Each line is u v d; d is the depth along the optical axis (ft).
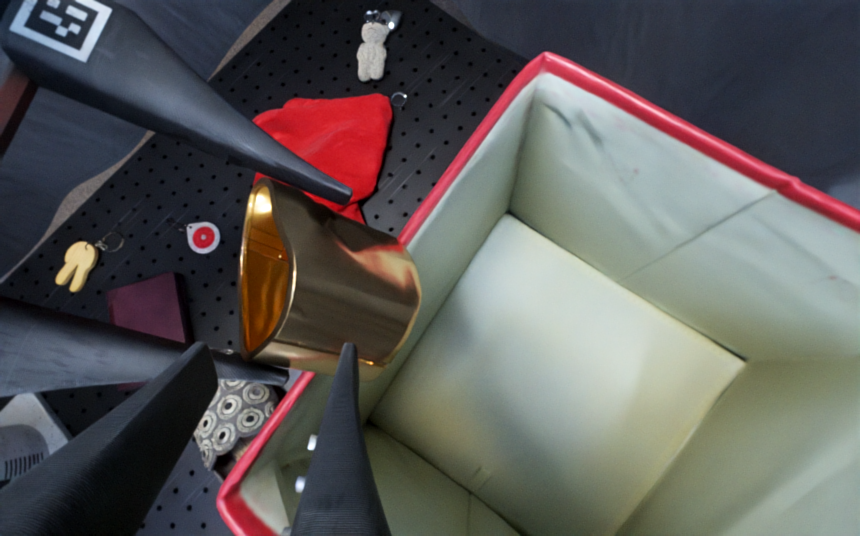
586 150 0.861
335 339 0.433
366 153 1.674
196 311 1.686
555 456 1.359
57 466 0.231
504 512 1.391
